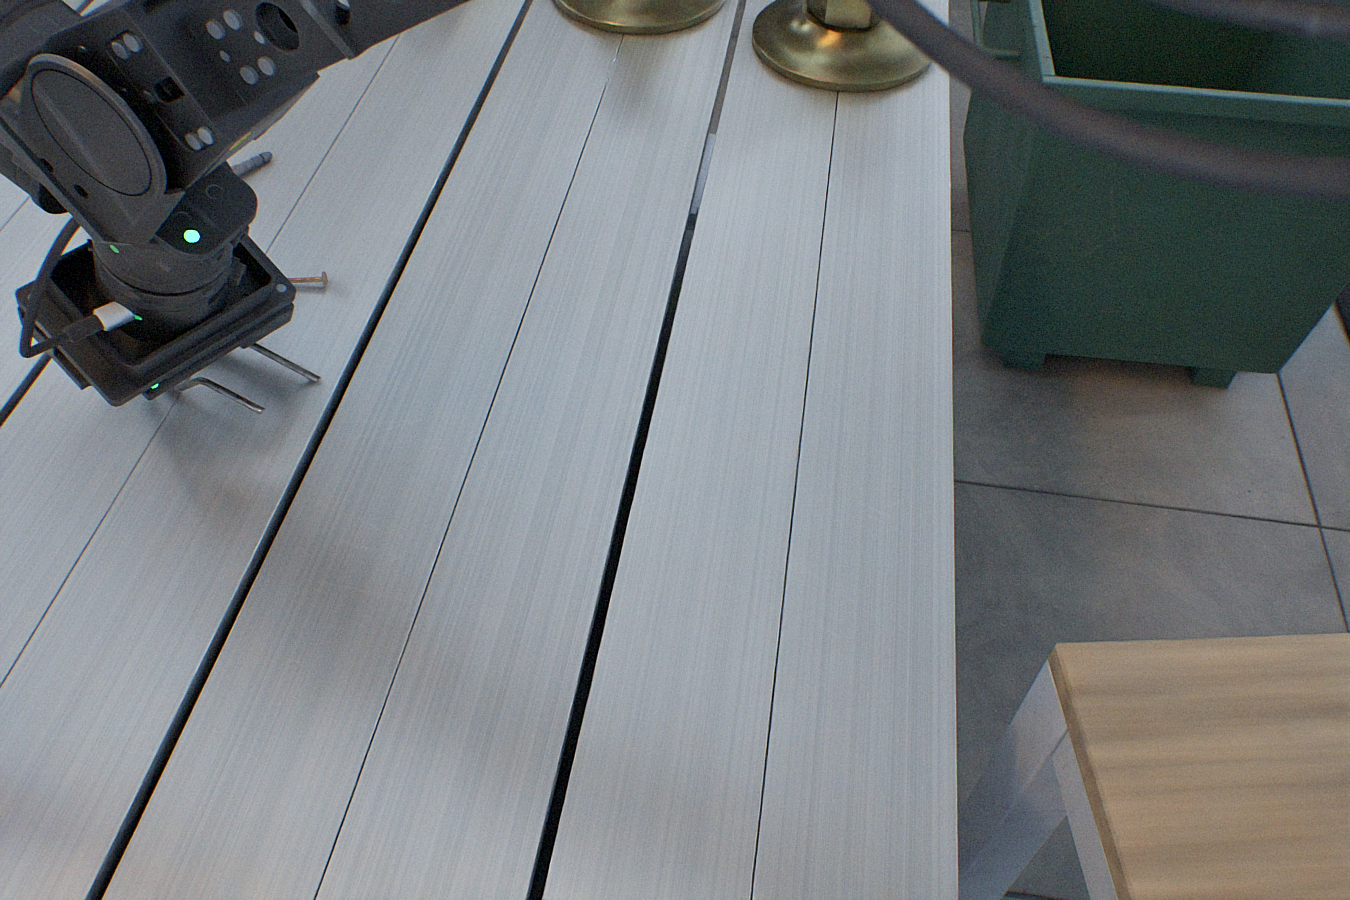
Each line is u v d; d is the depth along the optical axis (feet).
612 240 2.215
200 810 1.444
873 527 1.769
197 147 1.206
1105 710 1.665
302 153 2.377
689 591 1.682
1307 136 3.698
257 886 1.383
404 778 1.479
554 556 1.717
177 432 1.861
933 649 1.627
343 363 1.975
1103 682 1.695
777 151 2.426
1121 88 3.589
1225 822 1.557
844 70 2.584
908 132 2.485
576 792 1.472
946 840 1.443
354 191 2.296
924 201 2.323
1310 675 1.712
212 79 1.170
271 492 1.784
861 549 1.740
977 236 4.968
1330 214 3.943
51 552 1.698
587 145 2.422
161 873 1.391
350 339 2.014
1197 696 1.684
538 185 2.325
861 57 2.597
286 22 1.192
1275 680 1.705
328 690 1.560
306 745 1.506
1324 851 1.534
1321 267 4.141
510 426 1.888
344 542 1.724
